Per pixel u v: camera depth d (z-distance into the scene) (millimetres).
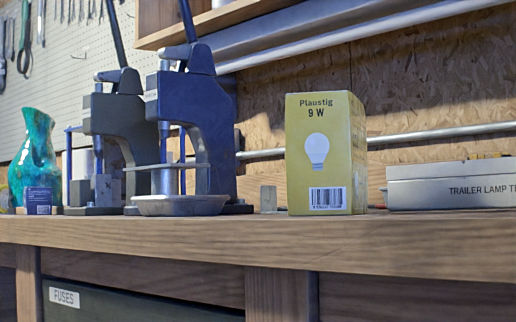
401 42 1493
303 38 1521
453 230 458
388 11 1309
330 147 695
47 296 1055
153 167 1019
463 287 484
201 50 1084
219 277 709
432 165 964
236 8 1465
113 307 884
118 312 874
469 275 447
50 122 2046
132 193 1260
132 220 792
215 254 666
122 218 817
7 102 3323
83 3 2597
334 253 544
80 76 2666
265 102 1846
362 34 1336
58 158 2885
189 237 701
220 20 1550
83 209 1170
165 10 1848
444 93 1404
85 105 1227
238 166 1920
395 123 1504
